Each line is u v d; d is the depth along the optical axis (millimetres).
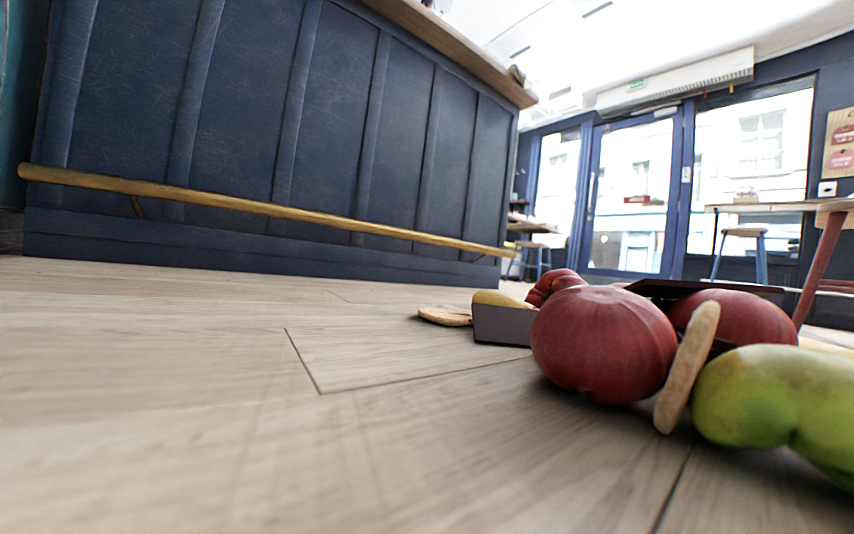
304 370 205
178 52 611
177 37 604
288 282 689
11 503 66
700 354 141
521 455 135
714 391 142
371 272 1010
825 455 100
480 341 346
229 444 114
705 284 260
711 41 2083
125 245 605
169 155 637
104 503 73
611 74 2854
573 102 2645
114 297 311
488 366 265
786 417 110
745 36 1942
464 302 739
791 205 1786
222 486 92
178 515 76
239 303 389
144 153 606
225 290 470
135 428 110
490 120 1283
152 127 607
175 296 370
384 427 147
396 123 1001
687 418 184
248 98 723
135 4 540
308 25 778
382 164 988
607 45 2466
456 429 153
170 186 577
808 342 279
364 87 914
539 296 468
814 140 1830
